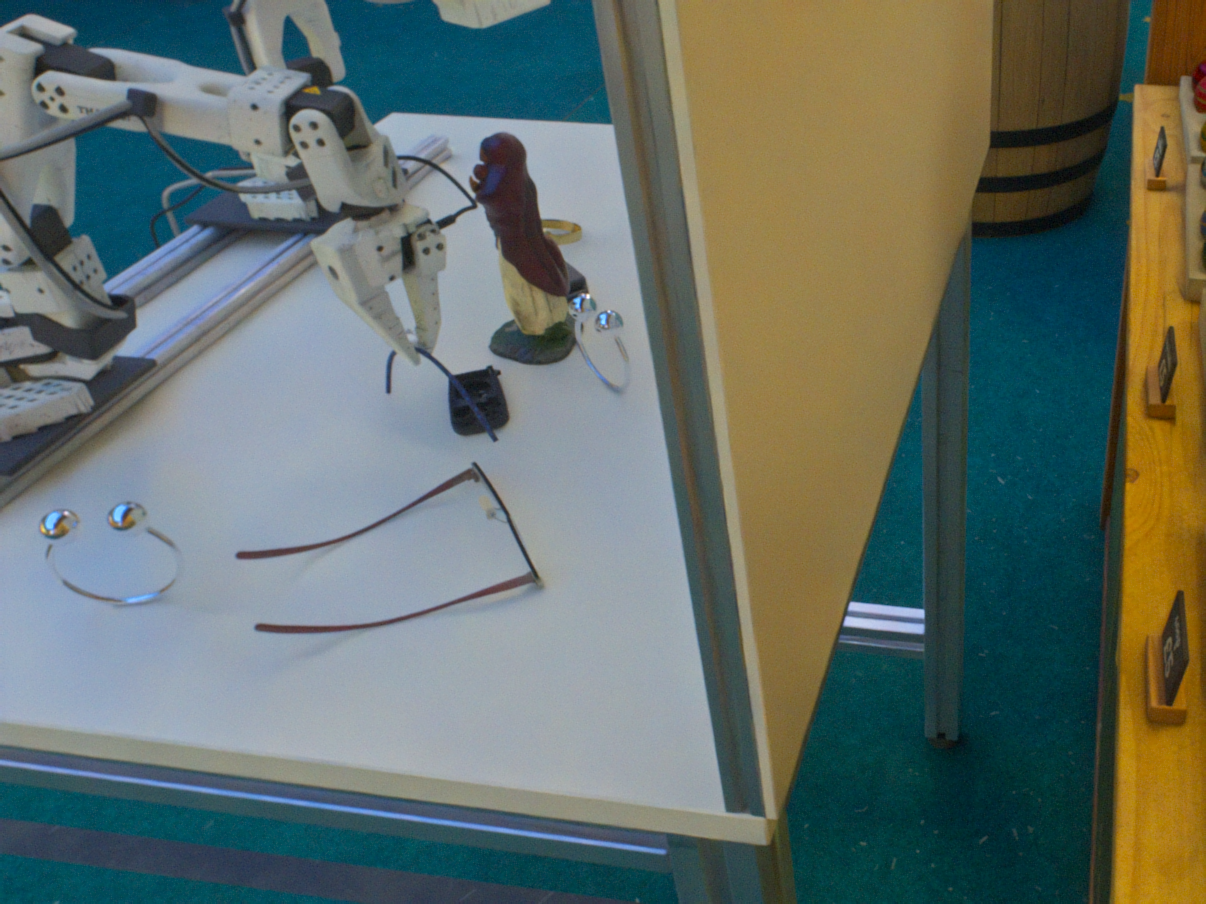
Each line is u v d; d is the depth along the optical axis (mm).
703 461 435
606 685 624
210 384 866
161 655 643
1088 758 1701
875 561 2051
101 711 610
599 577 693
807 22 481
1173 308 1125
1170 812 657
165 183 3398
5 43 654
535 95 3996
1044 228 3110
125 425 823
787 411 504
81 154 3579
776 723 534
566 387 861
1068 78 2832
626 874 1548
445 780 577
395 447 800
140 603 676
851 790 1656
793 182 481
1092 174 3126
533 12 4805
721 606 478
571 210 1112
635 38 351
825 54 515
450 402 823
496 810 602
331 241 724
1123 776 677
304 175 771
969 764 1692
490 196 827
